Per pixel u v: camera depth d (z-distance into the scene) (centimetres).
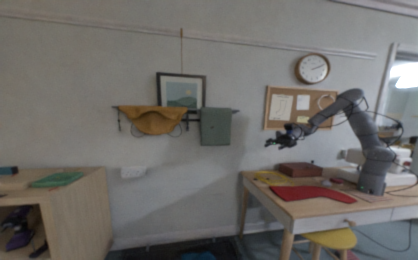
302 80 103.8
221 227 117.6
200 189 108.9
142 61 86.5
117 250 103.3
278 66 101.5
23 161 85.6
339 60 108.7
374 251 105.5
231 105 100.9
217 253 100.7
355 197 72.2
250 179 93.7
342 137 122.7
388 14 108.6
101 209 86.1
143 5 81.4
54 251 57.1
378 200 69.2
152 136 95.6
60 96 82.7
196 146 102.1
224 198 114.0
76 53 80.2
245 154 109.9
